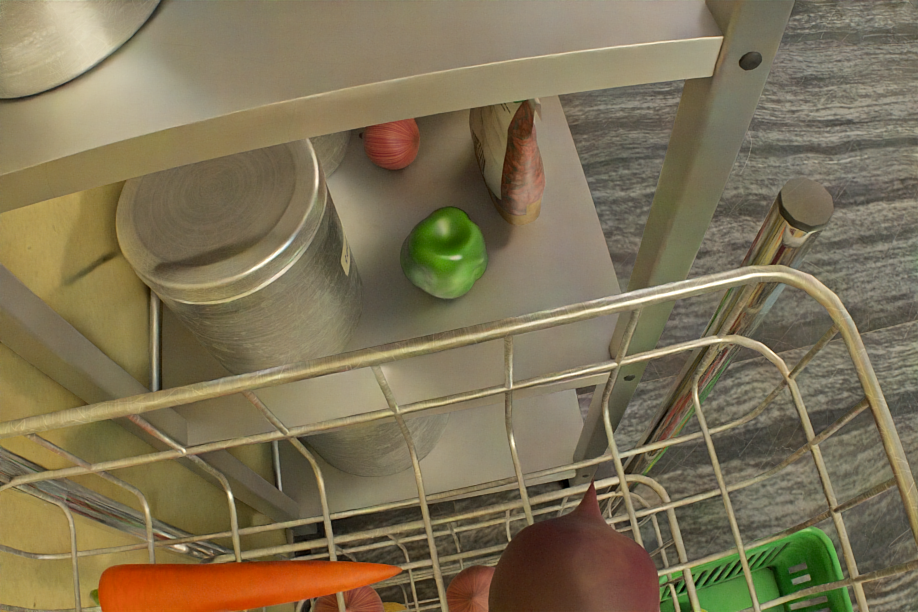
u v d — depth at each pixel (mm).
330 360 212
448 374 559
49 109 255
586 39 248
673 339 1050
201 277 417
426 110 262
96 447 448
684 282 215
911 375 993
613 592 220
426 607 541
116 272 532
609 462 978
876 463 940
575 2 257
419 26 256
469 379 557
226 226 431
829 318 1046
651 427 420
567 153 643
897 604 847
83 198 489
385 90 249
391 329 579
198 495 618
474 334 212
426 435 818
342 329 550
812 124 1212
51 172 249
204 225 433
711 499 943
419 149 656
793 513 923
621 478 293
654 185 1170
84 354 403
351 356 212
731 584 885
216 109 245
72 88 259
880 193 1139
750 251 242
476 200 627
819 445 961
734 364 1026
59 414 209
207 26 266
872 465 940
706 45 250
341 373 565
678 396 358
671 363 1034
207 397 211
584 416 1009
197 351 582
